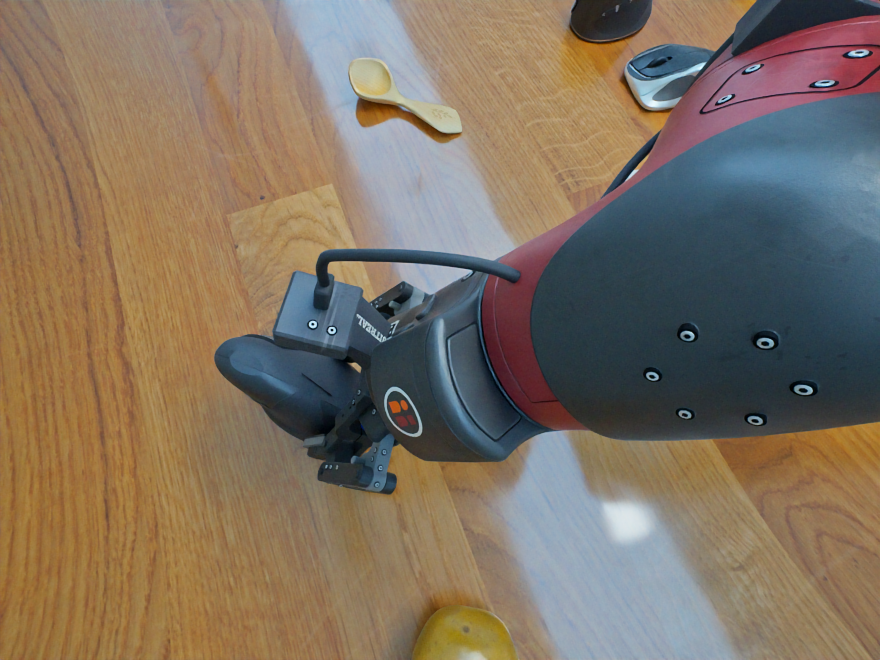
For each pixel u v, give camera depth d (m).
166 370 0.476
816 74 0.163
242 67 0.622
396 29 0.649
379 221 0.540
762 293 0.121
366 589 0.408
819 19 0.189
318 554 0.417
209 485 0.437
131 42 0.633
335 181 0.560
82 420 0.458
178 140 0.579
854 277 0.113
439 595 0.407
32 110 0.589
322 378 0.359
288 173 0.563
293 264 0.520
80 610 0.406
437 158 0.573
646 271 0.138
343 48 0.636
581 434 0.456
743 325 0.124
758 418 0.137
